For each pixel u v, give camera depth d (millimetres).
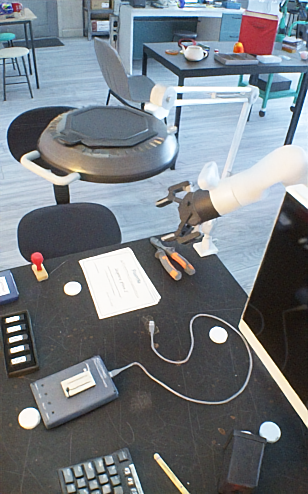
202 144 3249
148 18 4658
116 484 623
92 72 4463
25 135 1457
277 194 2741
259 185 737
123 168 489
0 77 4201
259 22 2662
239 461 603
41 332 866
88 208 1678
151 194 2628
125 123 544
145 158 501
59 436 696
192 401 769
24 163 490
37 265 964
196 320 922
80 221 1605
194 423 735
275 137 3462
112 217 1651
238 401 775
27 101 3693
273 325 652
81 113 559
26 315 880
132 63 4832
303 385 609
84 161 486
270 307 648
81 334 869
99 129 524
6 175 2676
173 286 1000
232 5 4496
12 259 2062
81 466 642
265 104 3703
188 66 2454
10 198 2475
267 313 661
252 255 2226
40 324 882
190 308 949
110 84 2638
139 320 910
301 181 715
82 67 4588
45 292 954
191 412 751
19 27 5399
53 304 928
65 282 984
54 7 5418
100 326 889
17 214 2356
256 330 707
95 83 4182
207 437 716
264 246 2295
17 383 769
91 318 905
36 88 3972
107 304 937
